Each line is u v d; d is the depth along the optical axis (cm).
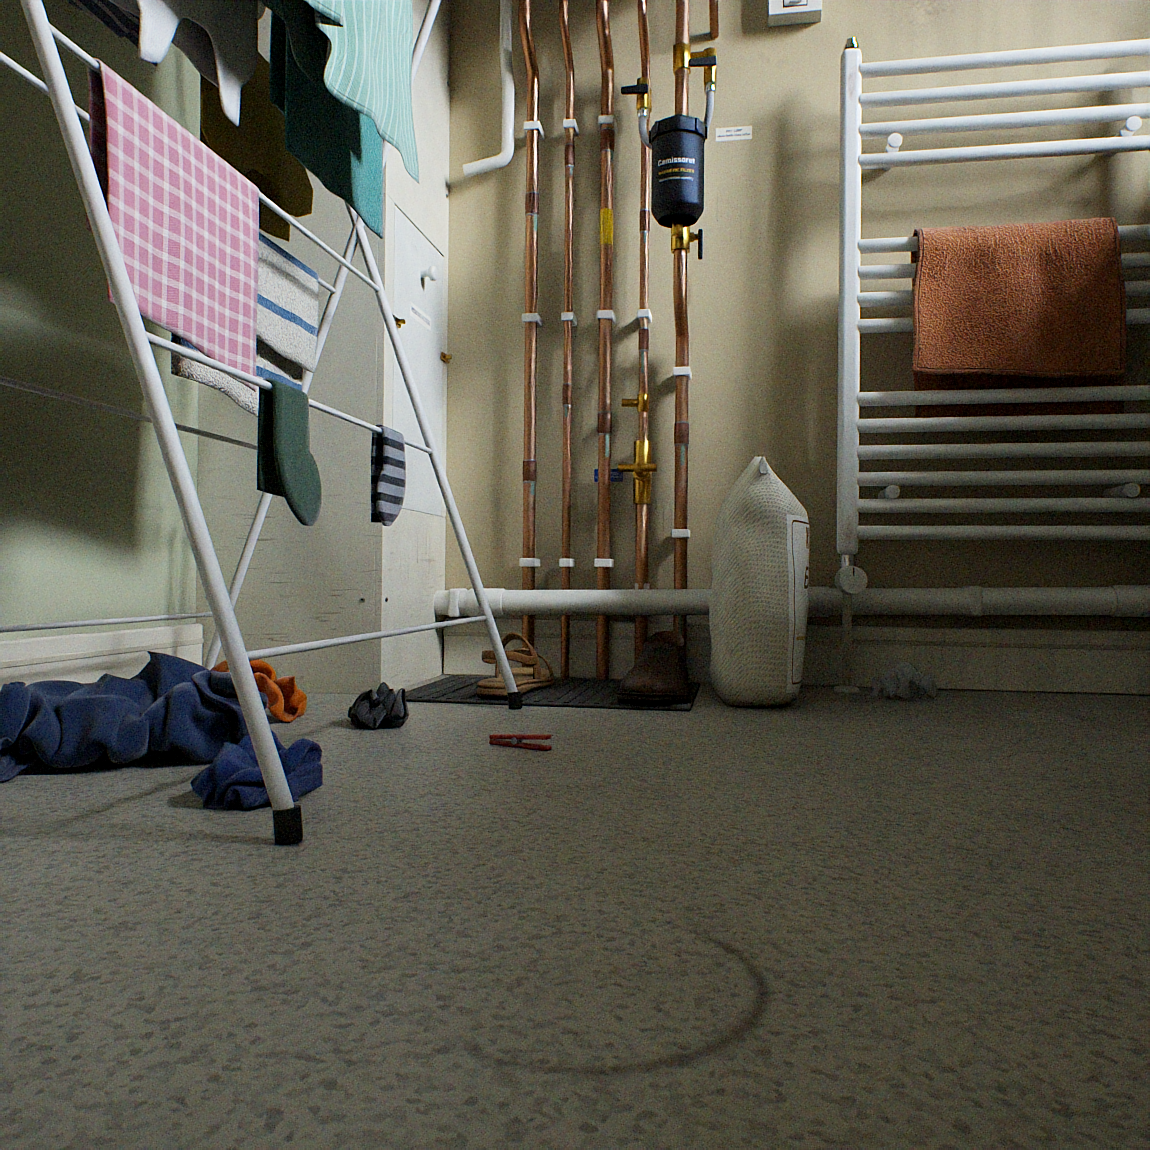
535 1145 29.6
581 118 164.4
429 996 40.0
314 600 140.5
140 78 129.8
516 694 124.8
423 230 155.3
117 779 80.9
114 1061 34.4
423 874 56.1
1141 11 148.5
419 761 89.9
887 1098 32.5
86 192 65.0
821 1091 32.9
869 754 95.5
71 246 116.7
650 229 162.1
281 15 85.4
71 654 114.9
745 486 129.5
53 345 113.8
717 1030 37.2
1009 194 151.8
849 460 147.5
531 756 92.8
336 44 94.5
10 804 72.0
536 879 55.4
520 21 155.5
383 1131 30.3
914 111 154.5
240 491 142.8
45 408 112.6
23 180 108.8
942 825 68.3
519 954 44.5
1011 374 141.0
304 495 88.1
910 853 61.3
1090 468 149.3
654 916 49.6
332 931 47.1
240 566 132.2
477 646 165.4
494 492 166.6
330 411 95.7
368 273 129.6
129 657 126.1
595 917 49.3
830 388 156.5
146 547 131.9
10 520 107.3
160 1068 34.0
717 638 131.0
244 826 66.4
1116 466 148.6
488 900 51.8
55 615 114.5
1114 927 48.6
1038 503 142.5
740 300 159.2
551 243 165.2
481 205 167.5
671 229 150.5
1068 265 140.7
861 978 42.1
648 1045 36.0
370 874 56.0
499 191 166.9
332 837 63.8
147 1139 29.7
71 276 116.7
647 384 158.6
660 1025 37.6
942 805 74.4
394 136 103.0
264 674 116.0
